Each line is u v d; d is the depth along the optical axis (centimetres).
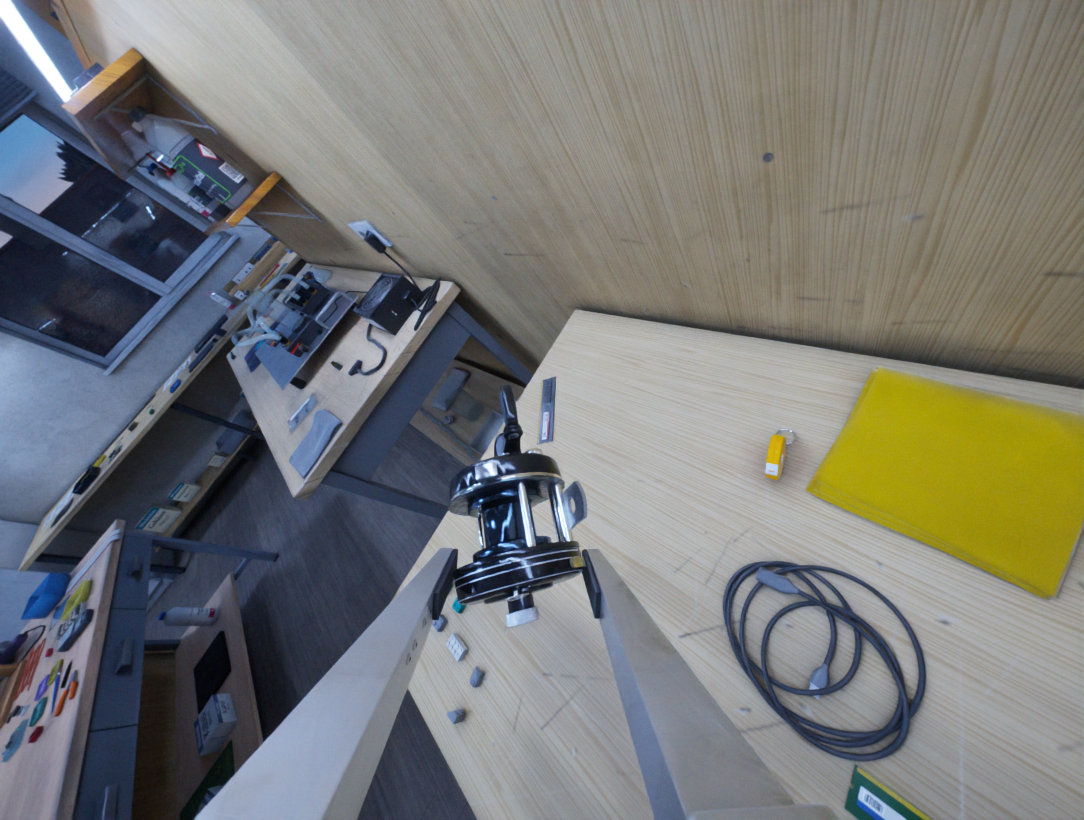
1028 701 26.6
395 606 10.9
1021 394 34.9
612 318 68.1
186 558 303.5
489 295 98.5
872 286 36.5
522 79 37.0
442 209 70.2
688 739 7.1
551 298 79.2
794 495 40.0
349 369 107.0
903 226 30.3
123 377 284.9
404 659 9.2
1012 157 23.4
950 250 30.0
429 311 99.4
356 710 7.4
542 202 52.4
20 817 95.1
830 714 31.0
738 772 6.5
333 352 120.3
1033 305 30.3
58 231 252.9
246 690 165.1
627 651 9.4
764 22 24.0
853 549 35.4
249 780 6.0
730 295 48.5
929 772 27.2
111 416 285.8
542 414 64.7
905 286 34.7
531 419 65.7
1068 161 22.3
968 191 26.1
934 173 26.2
